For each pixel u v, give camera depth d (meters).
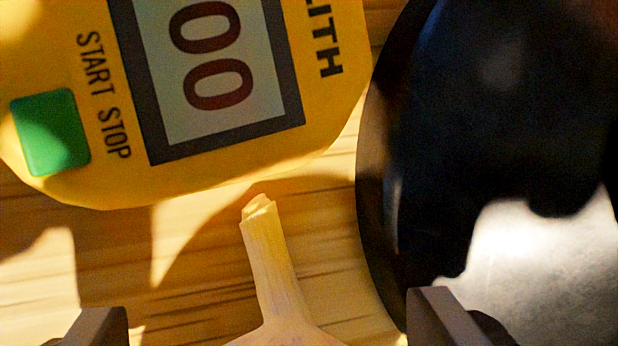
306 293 0.158
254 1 0.124
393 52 0.150
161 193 0.123
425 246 0.146
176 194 0.125
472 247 0.144
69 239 0.136
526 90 0.140
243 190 0.148
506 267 0.145
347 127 0.156
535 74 0.140
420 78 0.143
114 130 0.118
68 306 0.137
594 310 0.147
